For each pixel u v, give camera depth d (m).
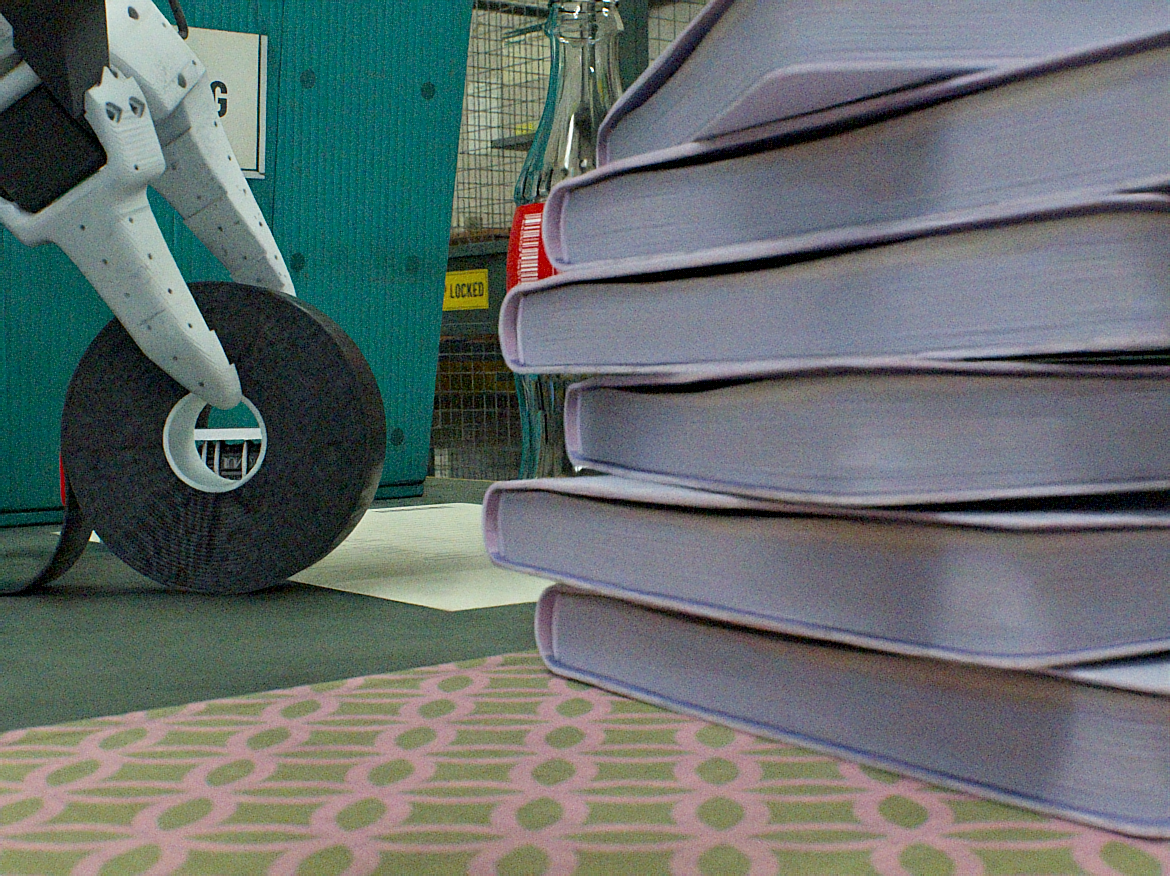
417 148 0.787
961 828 0.217
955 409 0.224
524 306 0.329
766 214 0.275
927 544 0.229
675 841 0.214
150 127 0.446
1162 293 0.216
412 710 0.297
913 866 0.201
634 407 0.319
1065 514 0.229
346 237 0.769
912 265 0.244
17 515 0.689
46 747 0.272
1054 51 0.242
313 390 0.471
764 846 0.211
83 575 0.525
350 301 0.774
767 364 0.268
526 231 0.544
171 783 0.248
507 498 0.335
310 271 0.759
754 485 0.259
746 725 0.275
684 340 0.288
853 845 0.211
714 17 0.274
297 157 0.749
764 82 0.240
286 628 0.414
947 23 0.240
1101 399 0.230
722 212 0.284
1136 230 0.216
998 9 0.241
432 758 0.261
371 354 0.784
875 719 0.252
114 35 0.446
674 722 0.284
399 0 0.772
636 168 0.304
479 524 0.666
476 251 4.603
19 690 0.338
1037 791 0.225
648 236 0.301
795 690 0.267
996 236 0.231
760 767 0.252
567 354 0.317
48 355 0.689
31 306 0.683
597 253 0.314
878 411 0.224
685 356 0.288
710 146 0.282
